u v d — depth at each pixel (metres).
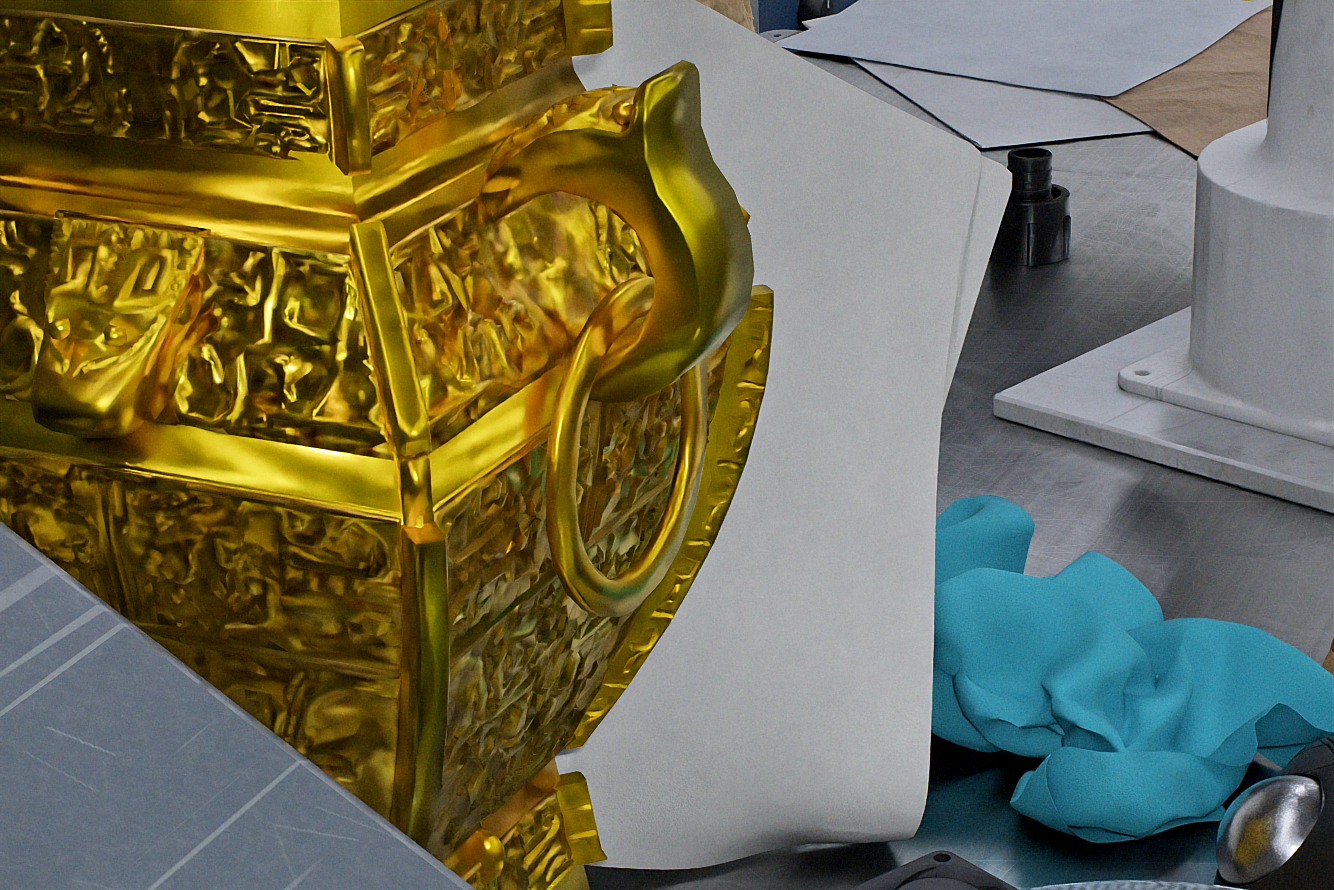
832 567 0.705
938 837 0.706
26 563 0.363
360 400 0.514
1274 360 0.916
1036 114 1.312
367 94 0.510
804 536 0.705
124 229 0.537
